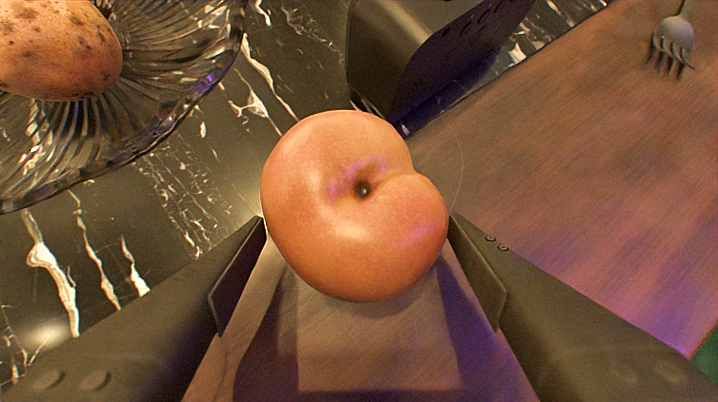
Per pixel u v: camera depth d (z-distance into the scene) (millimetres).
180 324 73
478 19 150
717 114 229
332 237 103
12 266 155
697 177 210
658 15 256
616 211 197
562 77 227
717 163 215
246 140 187
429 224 109
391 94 158
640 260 188
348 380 155
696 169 212
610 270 184
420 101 196
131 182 174
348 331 162
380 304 168
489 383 160
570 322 70
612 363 59
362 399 153
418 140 200
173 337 69
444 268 177
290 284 167
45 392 55
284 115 194
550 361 64
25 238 160
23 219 163
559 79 226
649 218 197
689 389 54
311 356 157
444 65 171
